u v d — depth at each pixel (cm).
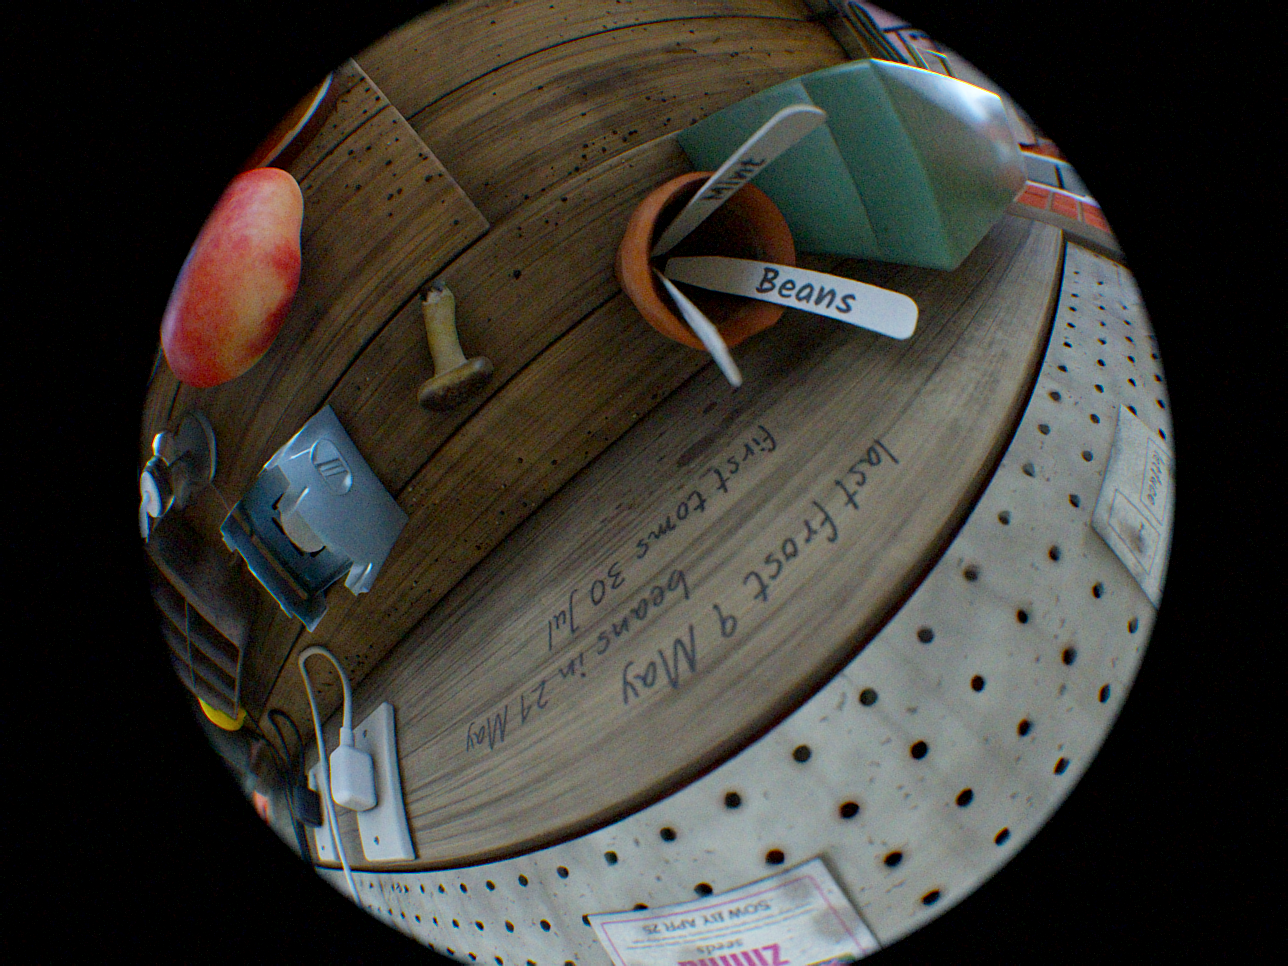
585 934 5.2
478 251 14.1
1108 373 6.8
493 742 12.2
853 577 10.1
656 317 13.2
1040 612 6.2
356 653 19.4
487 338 16.2
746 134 11.4
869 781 6.6
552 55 10.8
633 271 11.8
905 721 7.3
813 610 10.2
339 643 18.5
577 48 11.0
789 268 13.4
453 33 6.5
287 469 10.3
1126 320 5.9
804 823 6.6
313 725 19.3
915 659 8.3
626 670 12.0
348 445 14.0
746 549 12.9
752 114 10.0
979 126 6.5
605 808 8.8
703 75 14.6
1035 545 7.4
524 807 9.5
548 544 19.1
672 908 5.7
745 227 13.9
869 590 9.5
